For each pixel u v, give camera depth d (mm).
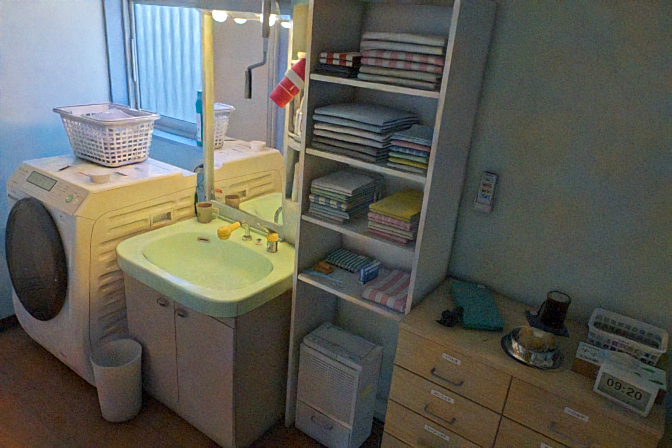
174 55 2881
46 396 2465
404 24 1874
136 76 3114
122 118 2619
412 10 1841
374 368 2190
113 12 2936
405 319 1714
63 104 2868
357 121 1751
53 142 2881
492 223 1889
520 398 1520
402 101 1962
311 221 1970
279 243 2440
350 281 2075
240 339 1996
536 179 1752
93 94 2999
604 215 1656
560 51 1603
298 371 2341
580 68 1583
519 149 1759
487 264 1946
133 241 2321
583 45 1561
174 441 2271
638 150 1551
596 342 1641
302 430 2377
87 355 2389
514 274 1892
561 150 1680
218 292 1952
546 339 1552
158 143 2959
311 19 1716
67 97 2876
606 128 1585
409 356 1725
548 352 1521
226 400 2098
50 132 2852
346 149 1813
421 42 1529
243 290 1983
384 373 2407
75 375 2623
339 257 2198
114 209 2288
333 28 1827
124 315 2507
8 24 2529
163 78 2992
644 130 1527
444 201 1781
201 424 2271
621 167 1590
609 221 1652
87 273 2264
